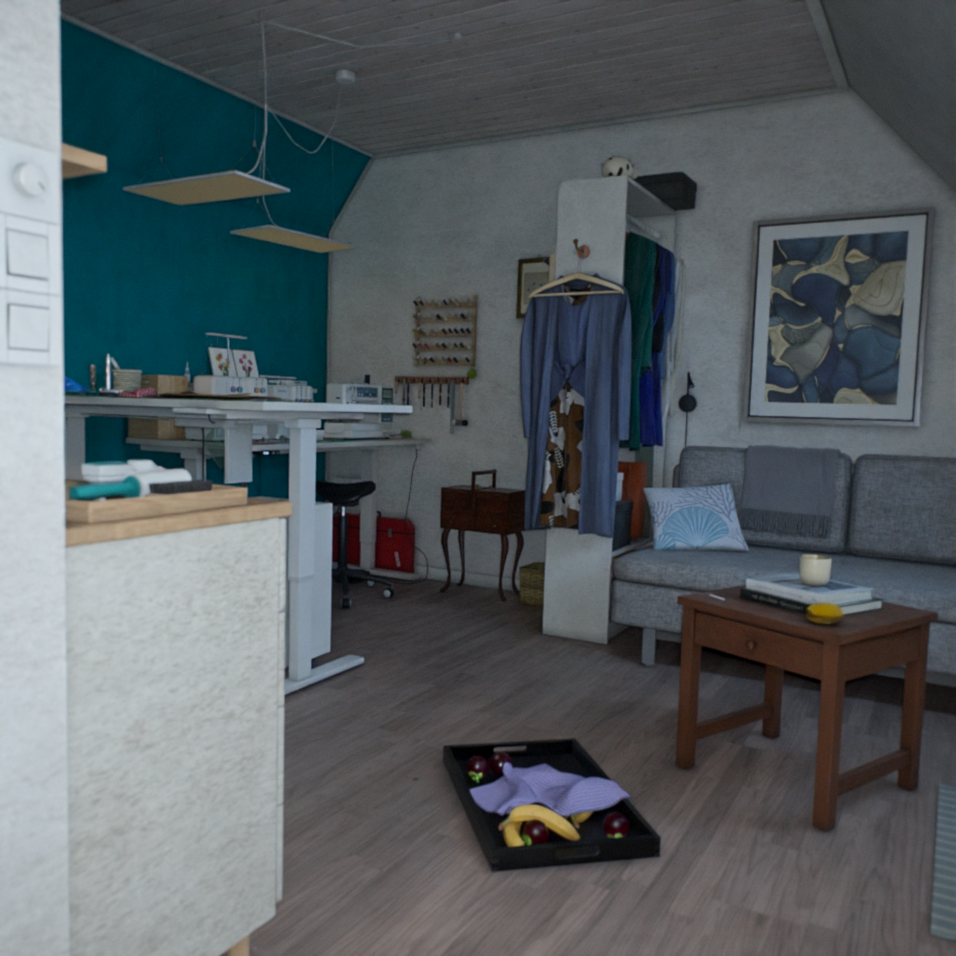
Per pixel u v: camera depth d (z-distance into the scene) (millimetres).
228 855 1420
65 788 1101
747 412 4105
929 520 3478
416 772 2406
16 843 1047
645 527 4244
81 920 1180
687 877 1902
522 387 3792
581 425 3758
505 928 1697
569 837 2026
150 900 1283
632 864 1950
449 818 2143
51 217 1023
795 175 3979
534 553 4757
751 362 4101
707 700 3078
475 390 4880
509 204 4706
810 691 3212
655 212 4196
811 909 1792
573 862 1941
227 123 4241
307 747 2558
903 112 3331
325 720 2780
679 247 4262
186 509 1322
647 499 3885
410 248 5039
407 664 3404
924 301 3712
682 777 2423
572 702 3017
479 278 4825
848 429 3931
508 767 2353
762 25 3275
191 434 3980
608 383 3611
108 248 3968
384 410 3083
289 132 4558
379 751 2544
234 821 1427
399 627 3966
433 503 5064
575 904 1786
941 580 3152
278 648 1498
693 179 4209
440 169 4908
